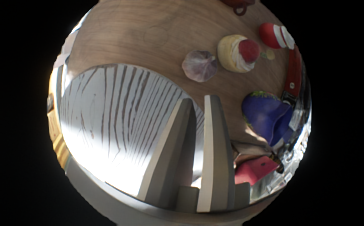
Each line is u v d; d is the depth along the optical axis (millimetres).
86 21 87
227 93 213
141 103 105
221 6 130
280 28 77
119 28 128
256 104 166
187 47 165
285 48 177
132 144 124
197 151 147
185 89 196
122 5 102
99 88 90
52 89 414
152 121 115
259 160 237
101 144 118
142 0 108
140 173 154
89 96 90
